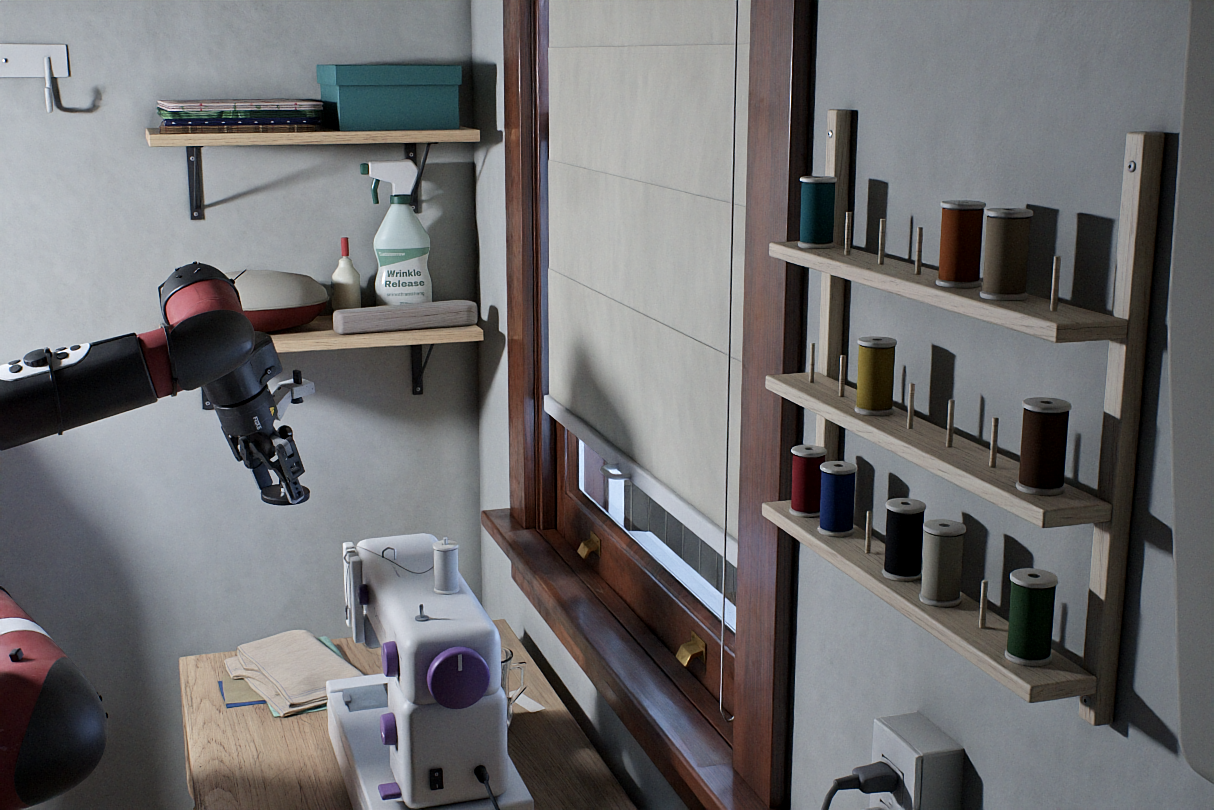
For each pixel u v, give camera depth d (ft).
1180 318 2.173
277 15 7.814
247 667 7.089
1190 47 2.098
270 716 6.706
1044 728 3.338
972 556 3.579
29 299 7.738
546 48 6.982
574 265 6.735
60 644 8.187
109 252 7.811
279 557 8.472
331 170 8.081
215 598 8.406
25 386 5.371
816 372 4.187
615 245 6.151
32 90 7.521
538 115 7.044
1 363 7.764
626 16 5.845
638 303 5.925
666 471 5.735
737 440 5.032
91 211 7.738
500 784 5.376
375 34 7.995
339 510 8.522
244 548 8.395
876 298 3.948
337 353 8.316
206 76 7.770
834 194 3.921
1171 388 2.210
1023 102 3.246
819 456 4.067
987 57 3.367
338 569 8.599
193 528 8.278
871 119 3.905
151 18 7.623
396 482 8.594
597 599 6.574
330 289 8.224
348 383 8.374
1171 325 2.194
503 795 5.426
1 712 4.447
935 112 3.597
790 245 3.996
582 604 6.510
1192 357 2.156
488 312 8.240
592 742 6.855
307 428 8.357
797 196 4.293
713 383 5.204
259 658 7.137
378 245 8.017
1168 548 2.889
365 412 8.443
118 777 8.459
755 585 4.717
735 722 4.964
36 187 7.628
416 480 8.629
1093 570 3.038
